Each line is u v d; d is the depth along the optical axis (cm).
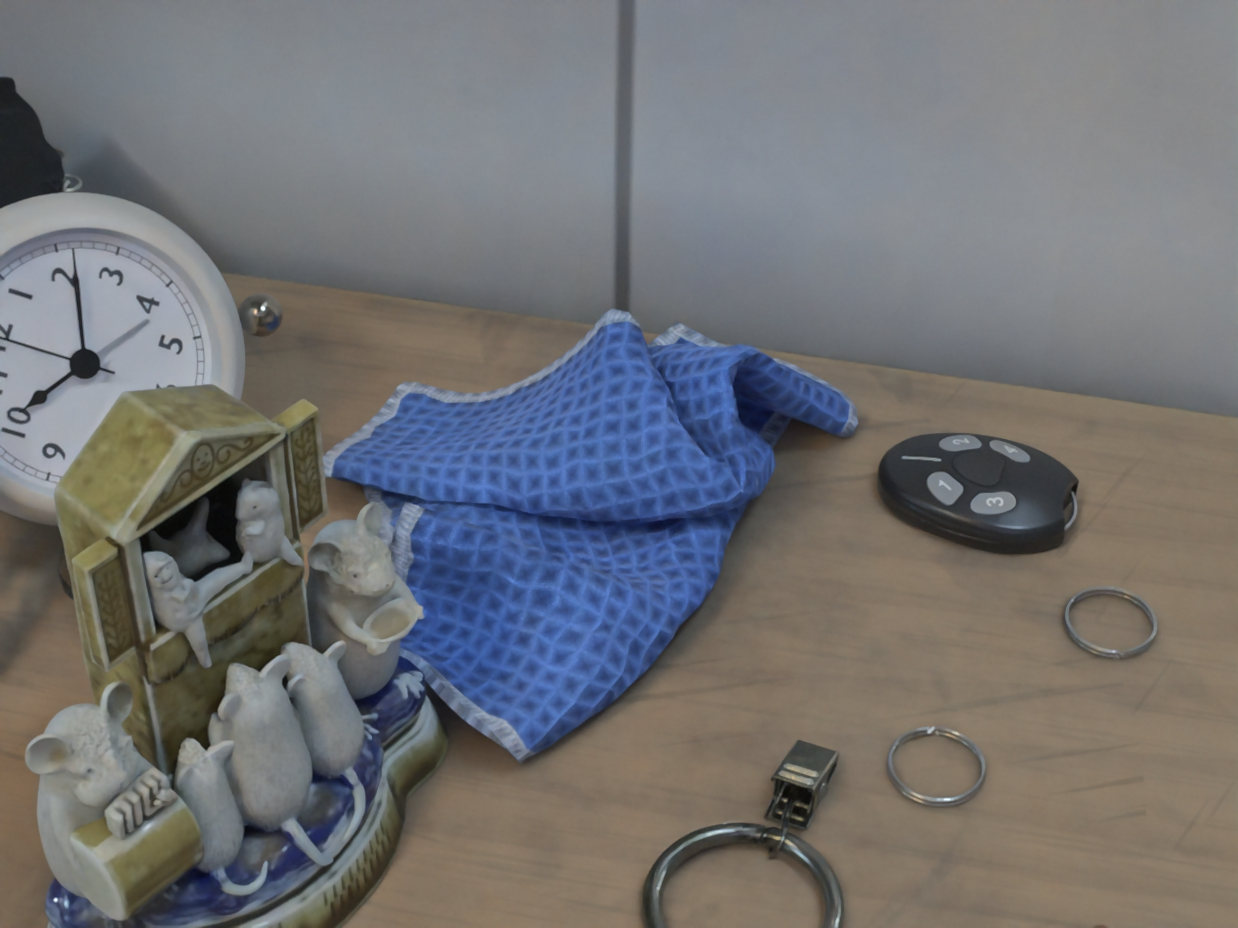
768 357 64.2
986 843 57.3
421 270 73.9
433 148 70.6
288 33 68.9
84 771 49.1
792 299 71.5
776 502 66.2
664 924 54.9
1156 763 59.3
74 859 50.3
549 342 71.4
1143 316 69.1
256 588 51.4
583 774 58.9
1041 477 65.3
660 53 66.7
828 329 72.0
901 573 64.2
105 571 47.7
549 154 69.8
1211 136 64.6
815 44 65.4
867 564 64.4
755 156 68.3
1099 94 64.5
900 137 66.8
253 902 53.3
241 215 73.9
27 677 61.1
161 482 47.7
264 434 49.4
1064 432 68.5
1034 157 66.3
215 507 52.7
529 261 72.7
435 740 58.8
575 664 59.3
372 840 56.0
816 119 67.0
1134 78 63.9
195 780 51.5
